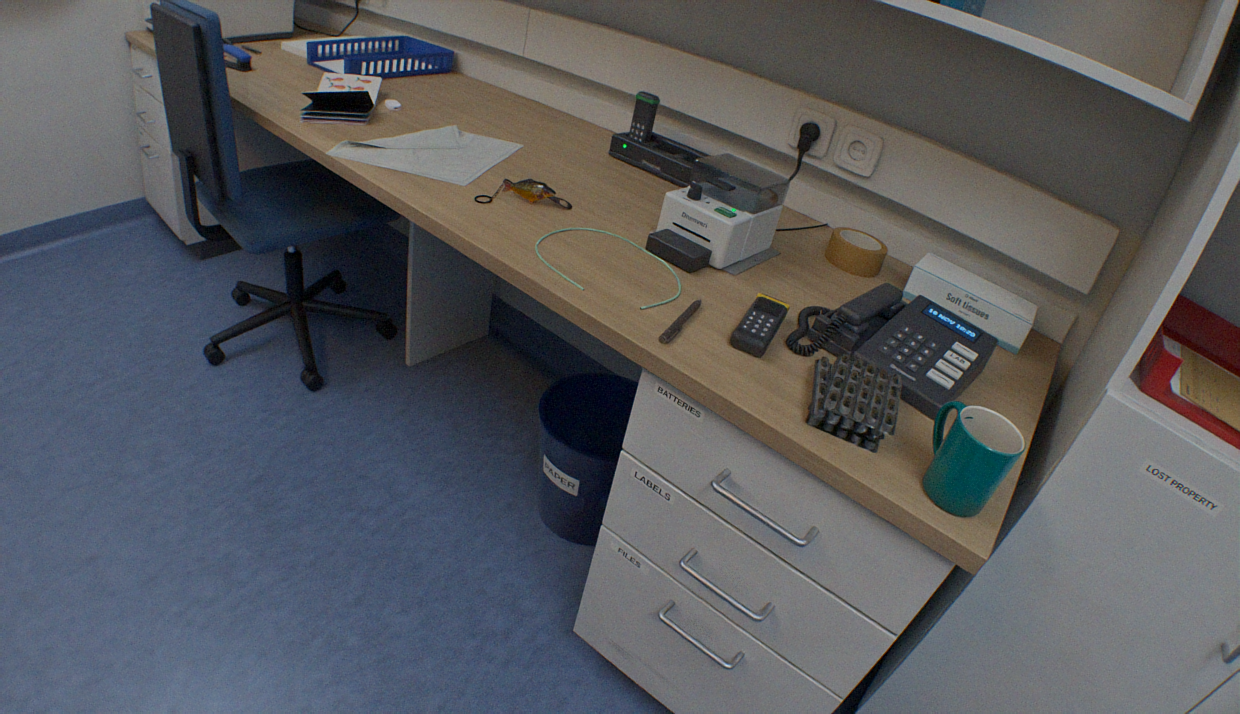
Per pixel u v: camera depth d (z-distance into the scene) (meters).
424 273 1.761
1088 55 0.919
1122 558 0.728
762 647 0.879
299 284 1.812
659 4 1.405
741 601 0.875
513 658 1.214
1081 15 0.903
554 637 1.271
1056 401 1.071
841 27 1.178
